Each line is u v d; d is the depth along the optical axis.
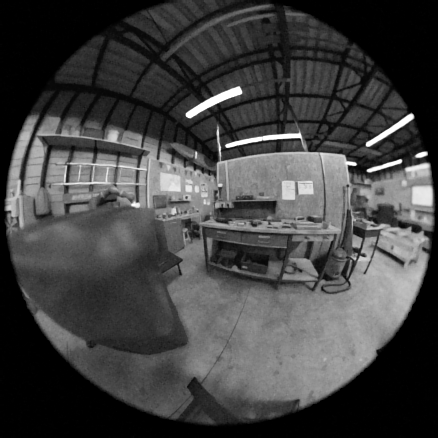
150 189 1.845
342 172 0.644
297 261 1.055
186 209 2.954
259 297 0.802
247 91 1.209
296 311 0.454
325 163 0.796
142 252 0.139
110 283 0.068
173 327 0.212
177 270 1.374
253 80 0.853
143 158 1.630
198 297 0.866
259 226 1.000
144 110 1.190
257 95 1.265
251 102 1.463
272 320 0.462
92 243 0.064
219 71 0.702
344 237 0.657
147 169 1.751
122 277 0.091
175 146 2.089
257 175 1.393
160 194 2.105
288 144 2.948
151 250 0.301
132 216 0.207
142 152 1.389
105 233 0.090
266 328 0.395
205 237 1.326
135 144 1.137
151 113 1.341
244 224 1.091
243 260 1.264
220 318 0.584
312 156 0.894
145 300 0.126
